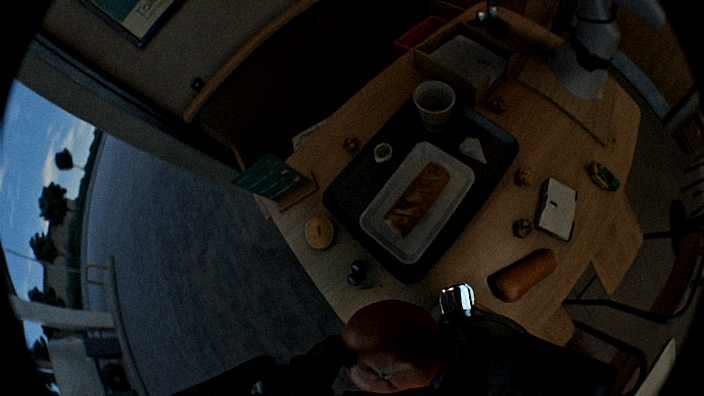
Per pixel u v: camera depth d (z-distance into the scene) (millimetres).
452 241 366
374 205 437
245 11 524
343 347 109
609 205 264
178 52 476
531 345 55
